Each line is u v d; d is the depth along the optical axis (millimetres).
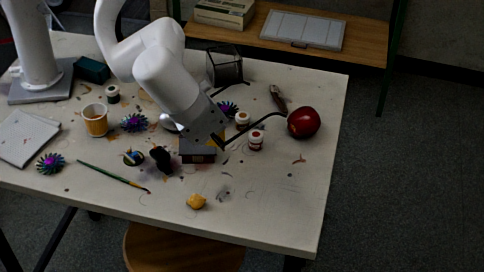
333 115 1363
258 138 1240
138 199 1158
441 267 2078
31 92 1385
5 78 1455
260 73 1479
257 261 2100
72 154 1249
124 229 2194
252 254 2123
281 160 1248
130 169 1219
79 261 2073
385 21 2783
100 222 2215
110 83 1439
